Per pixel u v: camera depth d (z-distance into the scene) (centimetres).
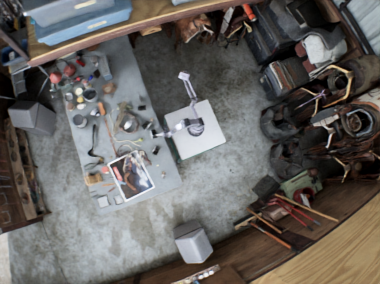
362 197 240.0
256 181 357.9
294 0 304.4
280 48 349.0
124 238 308.5
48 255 281.6
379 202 203.9
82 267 285.2
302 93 340.3
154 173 252.7
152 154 258.4
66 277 275.7
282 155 357.2
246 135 377.5
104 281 283.7
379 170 284.4
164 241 314.9
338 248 170.5
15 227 222.1
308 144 387.1
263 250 239.7
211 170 354.6
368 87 261.6
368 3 247.0
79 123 241.9
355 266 133.6
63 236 295.0
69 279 275.5
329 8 307.2
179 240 255.7
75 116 243.3
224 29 362.5
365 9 255.2
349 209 230.9
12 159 272.0
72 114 258.5
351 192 272.6
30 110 266.0
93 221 309.3
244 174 358.9
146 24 177.3
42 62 161.0
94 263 290.2
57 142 334.6
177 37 370.5
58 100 353.3
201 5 181.1
